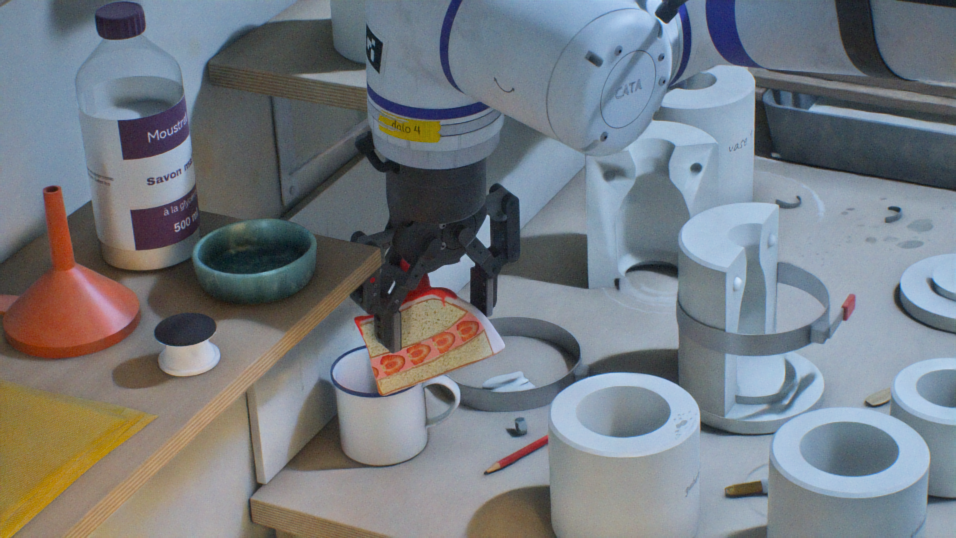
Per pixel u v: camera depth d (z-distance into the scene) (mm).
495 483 1831
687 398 1729
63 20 1482
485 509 1797
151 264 1408
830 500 1603
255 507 1833
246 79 1642
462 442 1891
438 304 1583
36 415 1250
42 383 1292
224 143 1703
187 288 1391
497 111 1462
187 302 1374
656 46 1331
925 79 1282
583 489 1691
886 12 1262
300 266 1361
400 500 1815
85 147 1387
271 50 1665
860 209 2253
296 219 1807
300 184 1827
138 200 1384
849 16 1280
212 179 1696
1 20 1420
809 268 2143
